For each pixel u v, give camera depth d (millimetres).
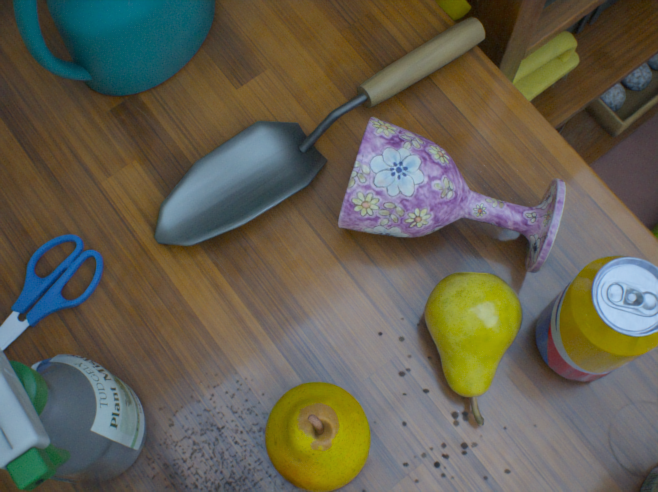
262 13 733
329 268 660
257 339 642
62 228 670
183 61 707
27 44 603
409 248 665
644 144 1693
